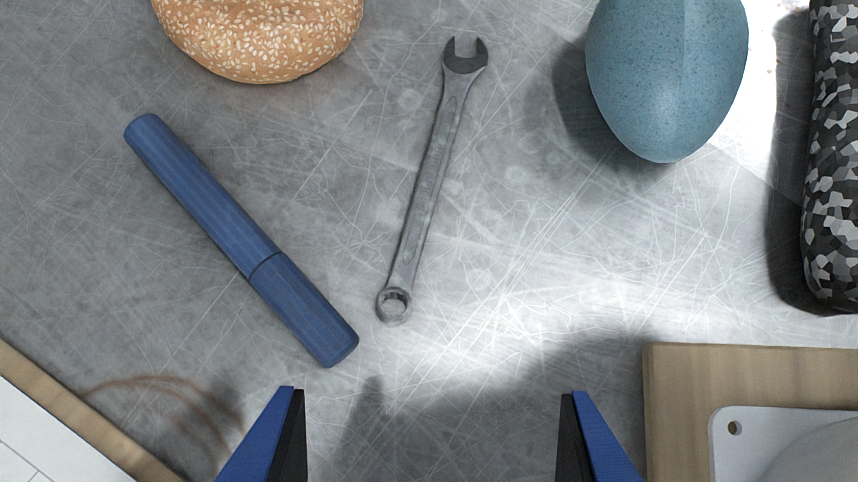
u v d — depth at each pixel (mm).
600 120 352
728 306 336
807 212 323
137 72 354
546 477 322
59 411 321
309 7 332
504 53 358
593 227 343
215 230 324
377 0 362
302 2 333
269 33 329
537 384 329
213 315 333
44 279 335
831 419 311
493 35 360
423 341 332
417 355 331
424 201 339
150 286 335
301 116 351
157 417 325
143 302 334
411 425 325
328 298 335
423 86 354
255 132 349
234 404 326
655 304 336
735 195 346
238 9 331
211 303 334
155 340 331
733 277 339
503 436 325
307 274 337
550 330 333
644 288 338
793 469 288
